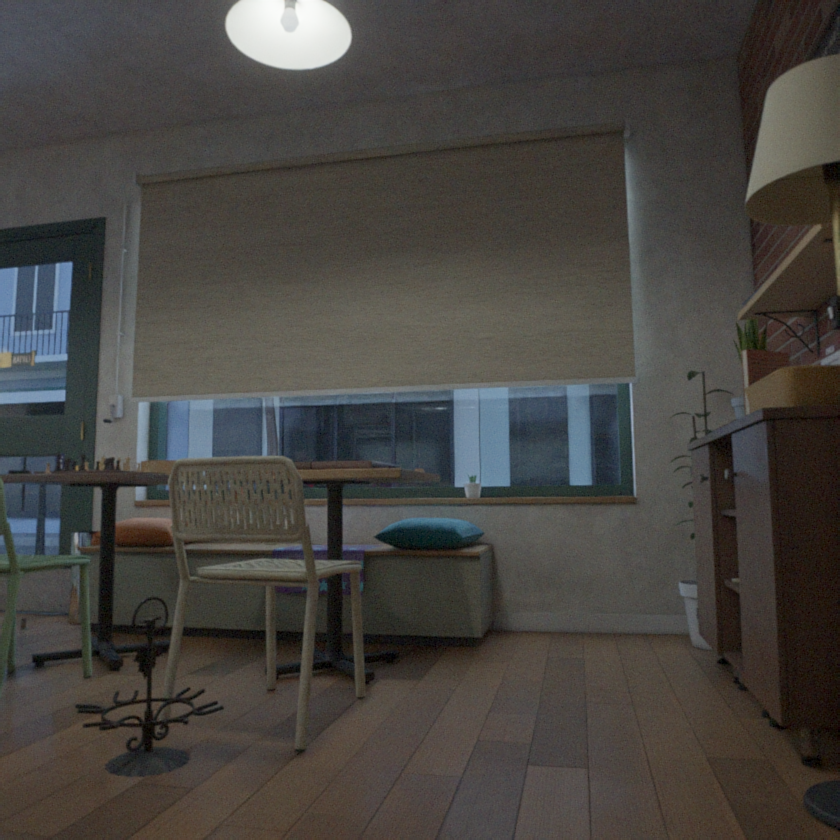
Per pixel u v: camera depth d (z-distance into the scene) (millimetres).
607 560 3464
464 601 3129
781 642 1690
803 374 1806
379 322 3788
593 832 1370
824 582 1683
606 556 3467
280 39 2324
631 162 3645
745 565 2005
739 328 2851
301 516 1925
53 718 2109
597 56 3599
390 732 1991
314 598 1949
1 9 3167
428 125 3897
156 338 4054
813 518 1703
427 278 3761
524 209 3696
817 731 1684
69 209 4325
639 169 3633
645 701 2261
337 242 3890
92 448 4103
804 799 1456
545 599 3504
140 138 4274
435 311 3731
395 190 3854
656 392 3500
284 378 3864
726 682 2472
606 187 3620
